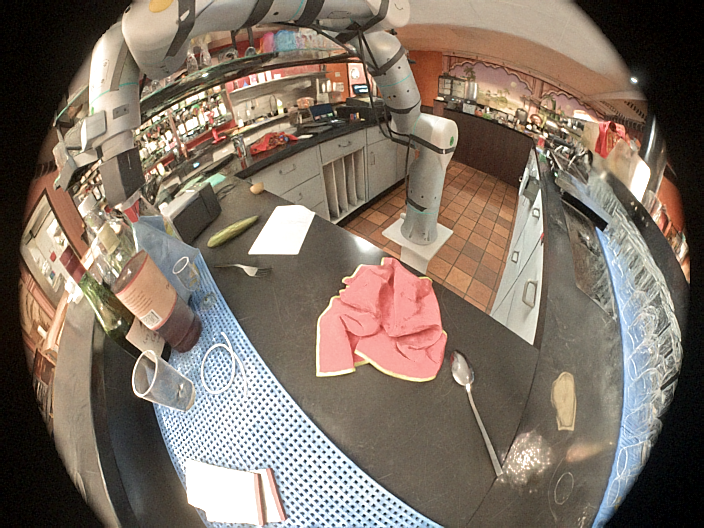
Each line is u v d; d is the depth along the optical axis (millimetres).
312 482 197
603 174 386
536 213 849
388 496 181
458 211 2158
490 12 737
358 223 2087
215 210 628
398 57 316
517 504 130
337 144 1409
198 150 2117
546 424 194
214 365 304
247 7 97
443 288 386
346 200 1850
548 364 256
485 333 318
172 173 1634
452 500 167
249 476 184
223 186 845
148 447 177
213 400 264
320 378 299
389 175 2137
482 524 129
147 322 225
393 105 452
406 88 394
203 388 275
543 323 313
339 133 1332
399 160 2146
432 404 261
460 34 1749
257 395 274
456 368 278
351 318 325
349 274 425
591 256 407
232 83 1948
